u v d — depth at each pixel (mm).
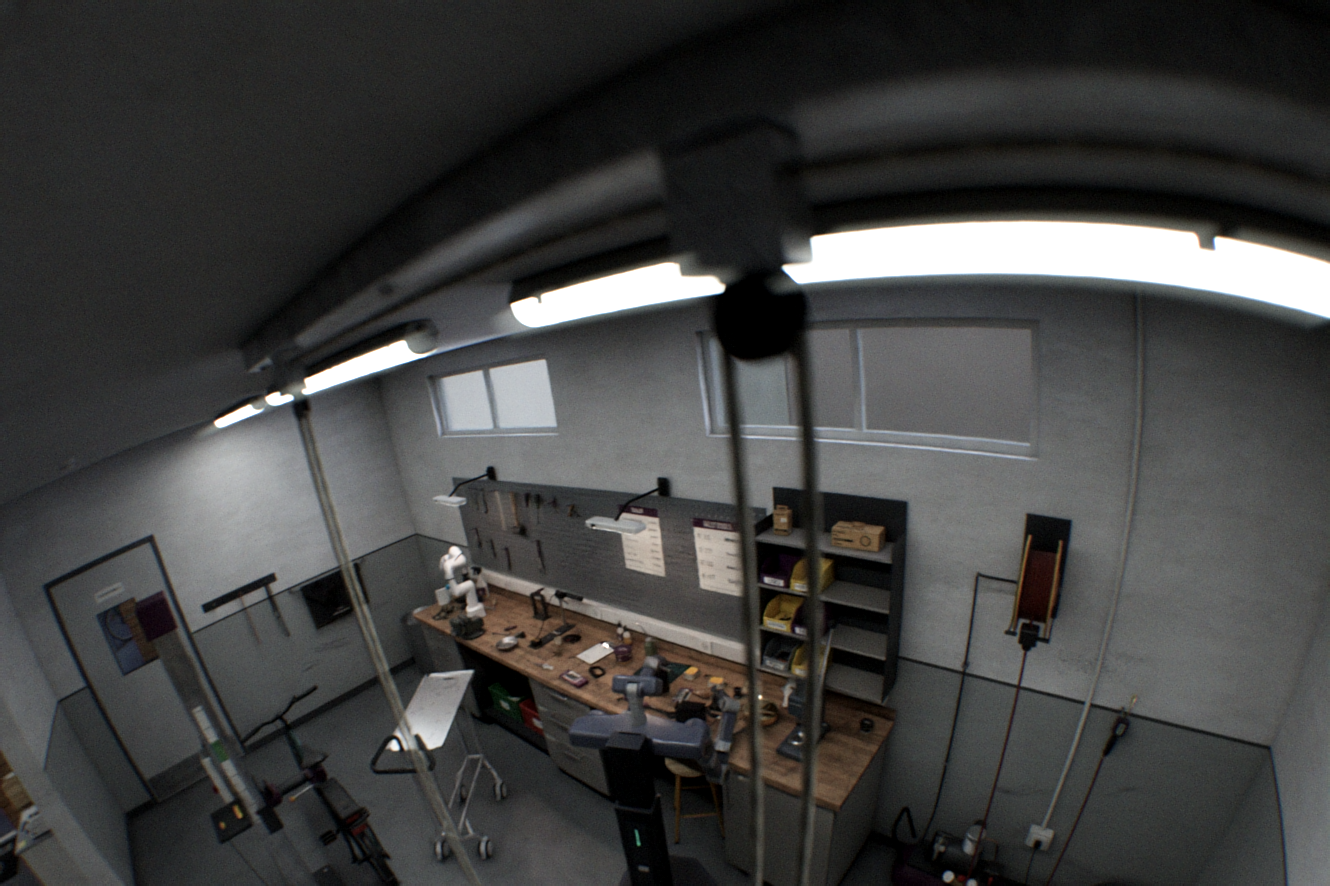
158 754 3839
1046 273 1315
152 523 3637
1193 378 1178
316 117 186
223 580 4161
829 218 548
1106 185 329
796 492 2476
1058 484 1678
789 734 2561
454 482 4523
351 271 454
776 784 2359
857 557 2185
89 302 282
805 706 328
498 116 243
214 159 184
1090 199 350
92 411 808
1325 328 695
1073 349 1465
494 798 3753
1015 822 2220
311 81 153
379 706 5013
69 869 2500
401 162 276
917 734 2485
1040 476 1719
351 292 467
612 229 622
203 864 3220
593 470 3363
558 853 3238
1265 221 215
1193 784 1505
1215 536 1276
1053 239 394
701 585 3098
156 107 119
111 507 3358
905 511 2146
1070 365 1494
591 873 3067
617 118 225
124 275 271
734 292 254
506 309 1504
